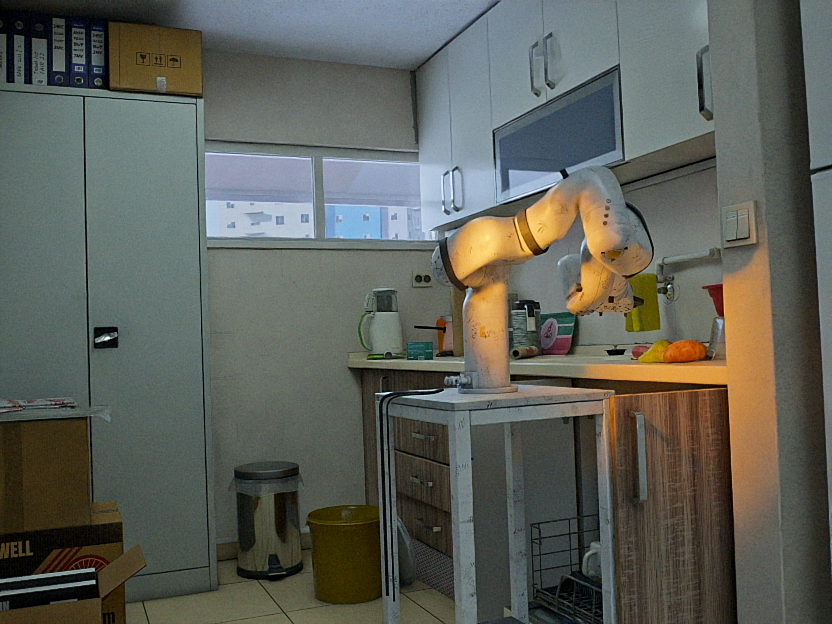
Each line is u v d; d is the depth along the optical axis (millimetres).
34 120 3007
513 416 1499
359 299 3961
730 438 1603
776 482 1497
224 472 3669
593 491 2290
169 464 3140
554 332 3447
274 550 3334
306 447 3823
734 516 1595
